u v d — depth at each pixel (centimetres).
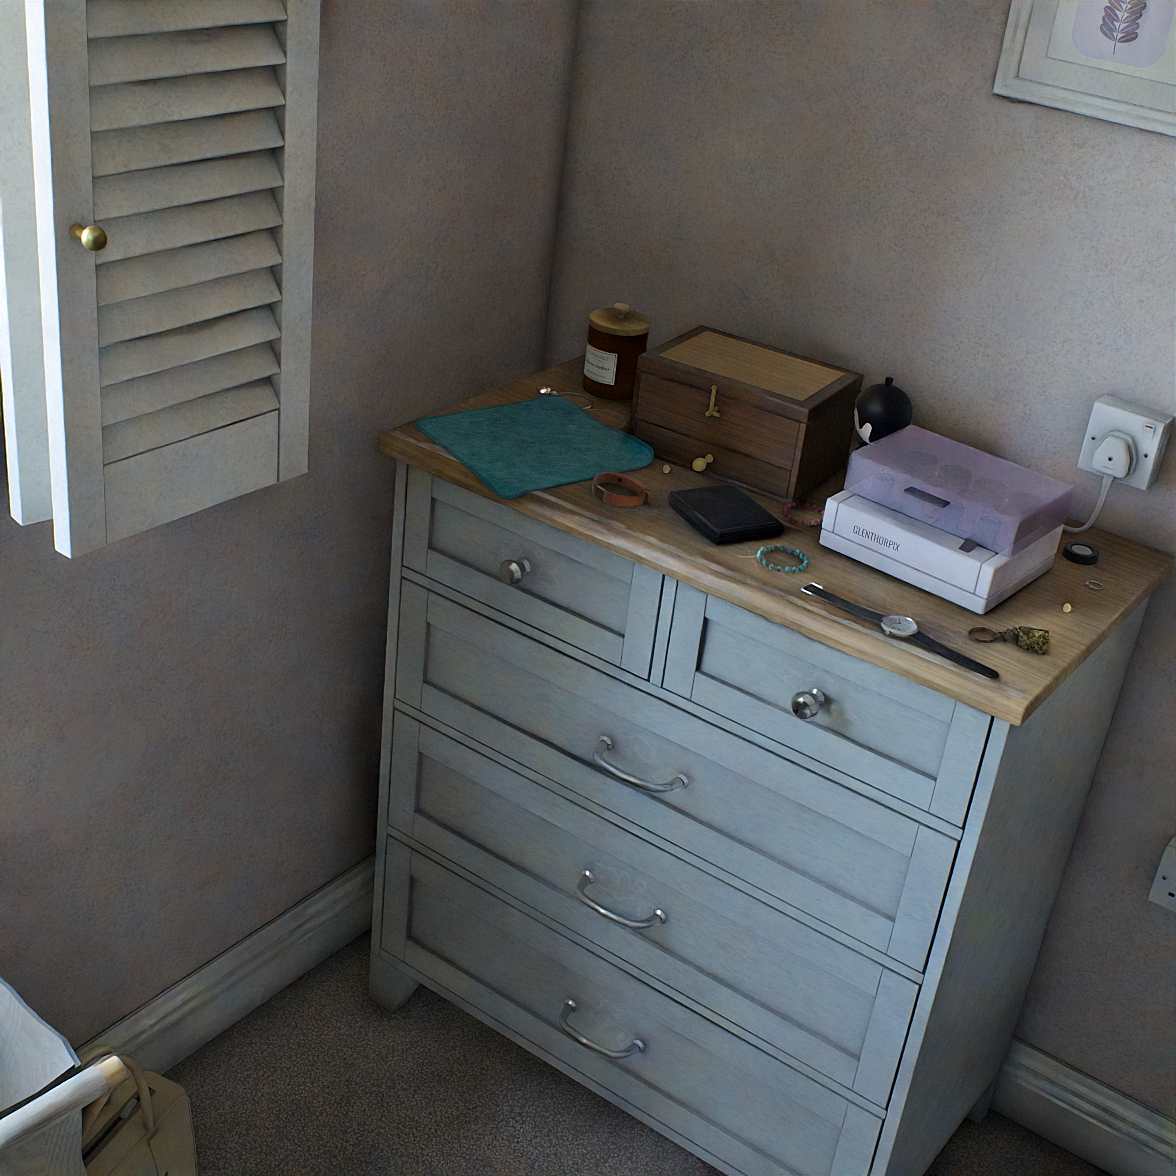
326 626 221.9
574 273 232.5
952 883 172.5
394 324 210.2
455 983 229.4
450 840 219.4
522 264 228.2
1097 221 185.7
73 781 192.6
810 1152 199.9
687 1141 211.5
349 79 187.4
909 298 202.9
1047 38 181.3
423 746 216.2
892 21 192.1
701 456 196.7
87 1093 137.7
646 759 193.9
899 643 166.3
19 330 150.7
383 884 231.7
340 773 237.4
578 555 188.4
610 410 212.6
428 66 197.5
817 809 180.0
